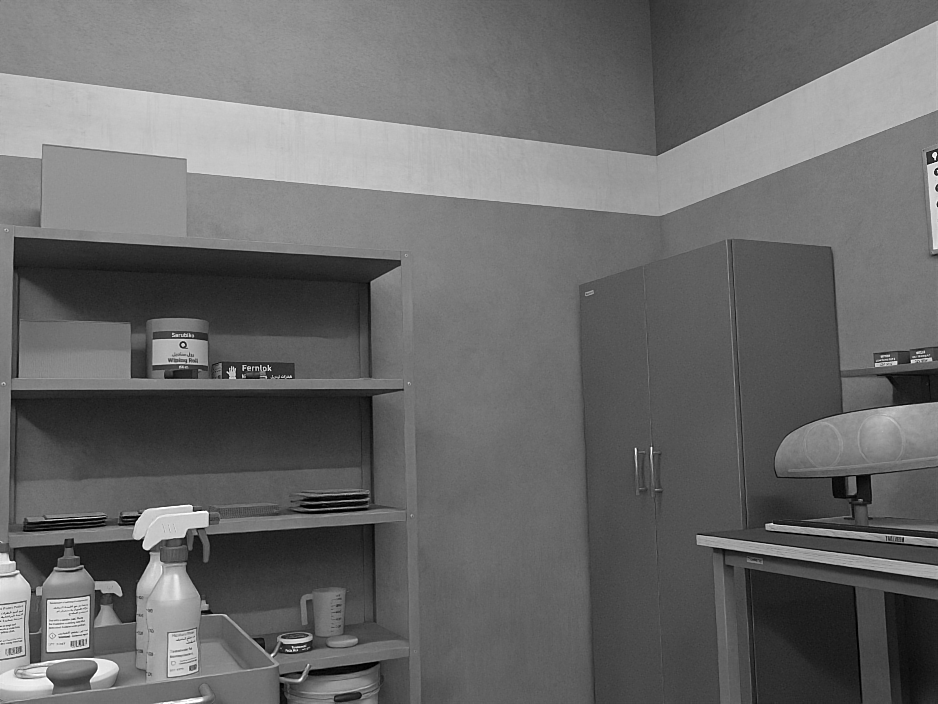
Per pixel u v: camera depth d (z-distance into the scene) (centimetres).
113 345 270.7
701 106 374.4
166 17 317.7
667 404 317.9
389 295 342.7
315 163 335.4
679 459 311.4
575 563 365.1
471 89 365.8
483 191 363.7
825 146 314.1
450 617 340.6
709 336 298.1
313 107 337.1
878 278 293.3
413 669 284.9
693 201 378.3
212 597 305.8
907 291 283.3
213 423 311.3
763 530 259.1
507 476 356.1
